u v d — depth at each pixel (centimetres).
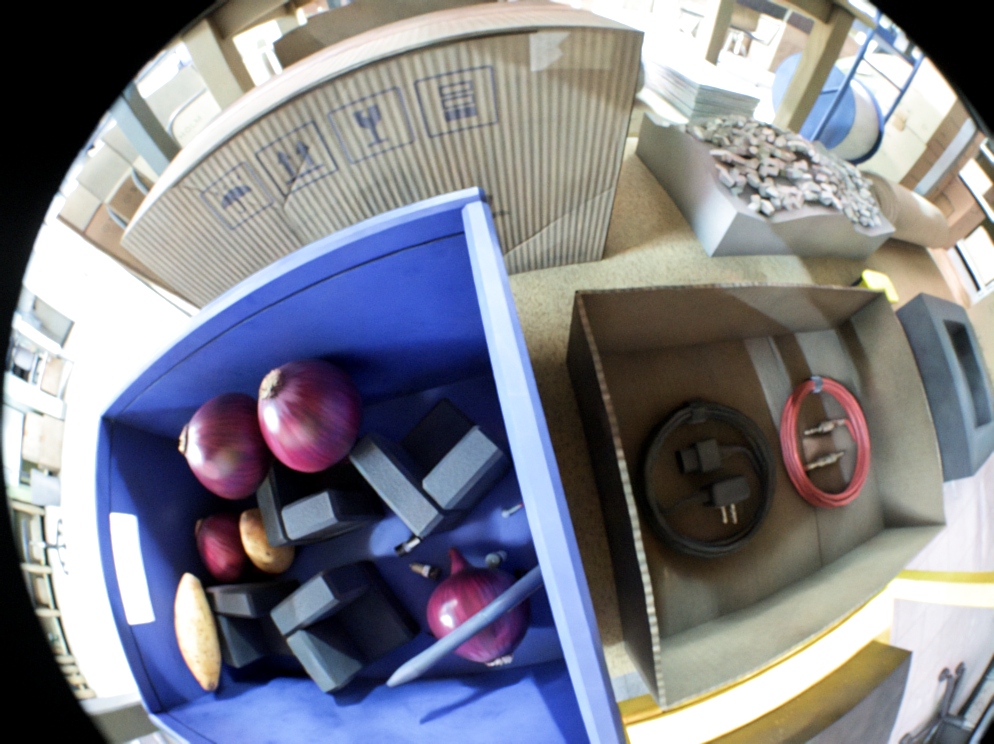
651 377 33.6
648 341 32.4
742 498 27.5
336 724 15.9
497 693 21.6
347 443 20.1
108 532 10.3
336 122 13.3
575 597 9.4
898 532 25.2
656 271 37.3
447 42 10.2
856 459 31.3
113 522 52.1
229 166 11.5
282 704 17.2
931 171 27.4
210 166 10.3
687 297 24.9
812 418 32.6
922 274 41.5
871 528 29.2
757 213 31.4
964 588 14.6
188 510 22.4
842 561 27.3
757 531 28.1
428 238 14.5
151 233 10.7
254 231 18.3
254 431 17.9
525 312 35.9
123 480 13.7
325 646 20.5
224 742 8.3
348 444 20.3
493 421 31.6
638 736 28.5
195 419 15.2
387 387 29.2
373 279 15.9
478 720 17.7
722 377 33.8
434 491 21.8
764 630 21.7
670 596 28.8
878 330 27.2
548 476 10.2
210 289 20.6
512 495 30.1
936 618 43.8
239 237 17.8
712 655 21.3
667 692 18.3
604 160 22.9
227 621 19.3
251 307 13.6
